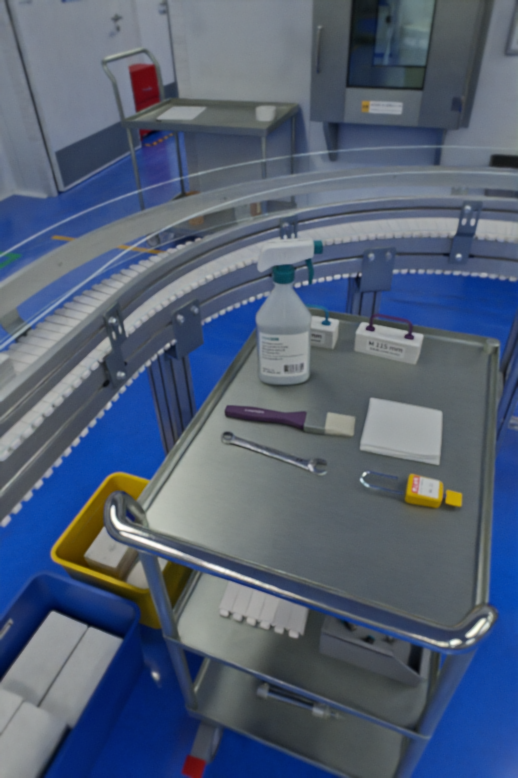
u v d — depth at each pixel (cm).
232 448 79.7
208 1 286.2
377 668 83.0
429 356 96.2
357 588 61.6
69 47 390.2
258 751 119.1
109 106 447.4
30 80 365.3
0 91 365.9
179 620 91.9
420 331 101.1
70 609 134.3
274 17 279.7
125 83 462.6
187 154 344.6
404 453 77.0
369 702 80.9
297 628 89.1
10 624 121.9
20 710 107.3
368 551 65.3
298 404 87.1
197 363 233.7
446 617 58.6
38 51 362.9
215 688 112.6
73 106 405.7
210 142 334.3
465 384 89.7
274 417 83.0
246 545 66.5
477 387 89.0
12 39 341.9
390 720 78.9
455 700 125.9
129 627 127.4
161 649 137.3
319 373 93.3
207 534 68.0
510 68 257.1
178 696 128.4
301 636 89.1
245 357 97.6
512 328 161.0
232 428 83.1
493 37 252.2
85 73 411.7
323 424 81.2
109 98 445.4
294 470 76.0
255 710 109.1
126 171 450.1
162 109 309.4
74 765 106.6
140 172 446.8
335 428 80.4
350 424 81.3
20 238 346.6
